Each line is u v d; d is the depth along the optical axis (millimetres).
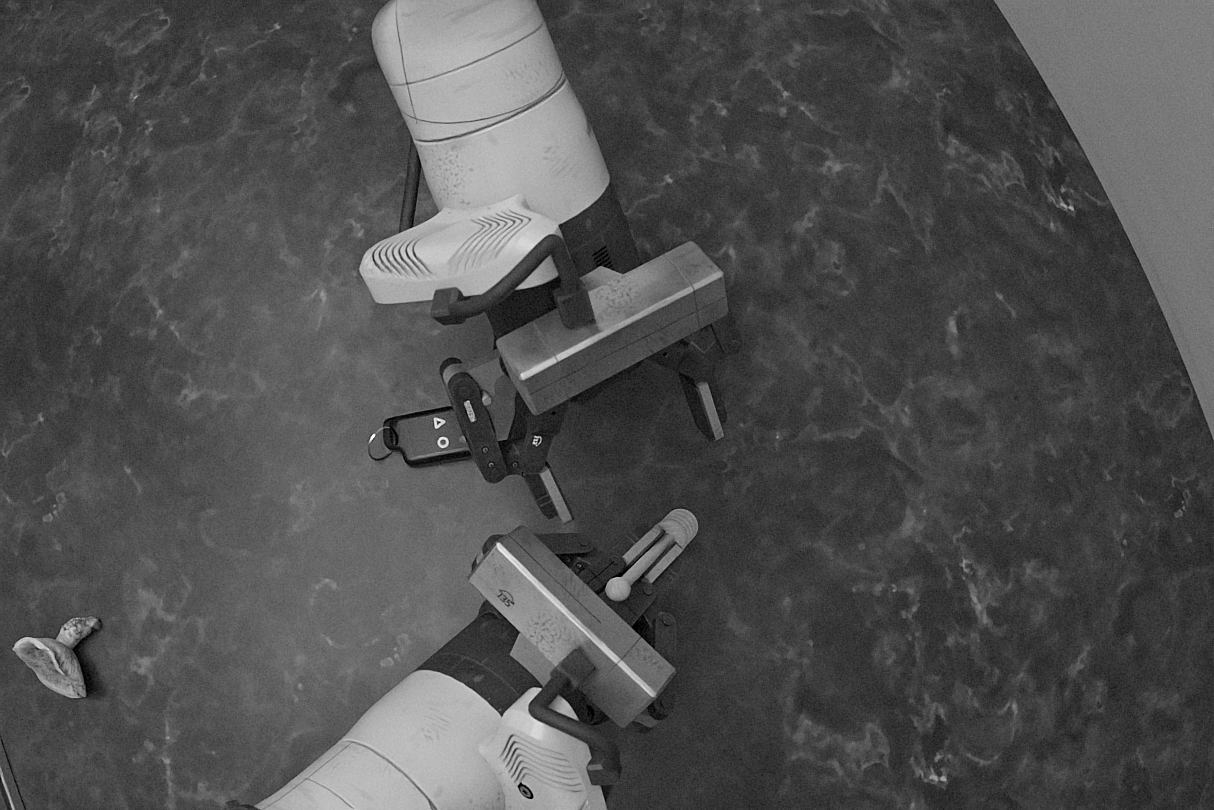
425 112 365
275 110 691
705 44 705
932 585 620
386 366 649
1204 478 635
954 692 604
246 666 605
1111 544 625
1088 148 741
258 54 702
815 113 693
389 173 679
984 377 651
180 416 641
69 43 709
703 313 381
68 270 664
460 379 433
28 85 701
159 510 627
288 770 591
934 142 690
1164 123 625
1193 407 647
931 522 629
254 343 652
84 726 593
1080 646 609
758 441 640
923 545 625
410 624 613
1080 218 679
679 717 602
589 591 396
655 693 369
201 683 602
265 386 645
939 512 630
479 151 368
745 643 612
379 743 367
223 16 711
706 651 611
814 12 714
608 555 499
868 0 718
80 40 709
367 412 642
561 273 344
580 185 387
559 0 712
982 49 711
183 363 649
